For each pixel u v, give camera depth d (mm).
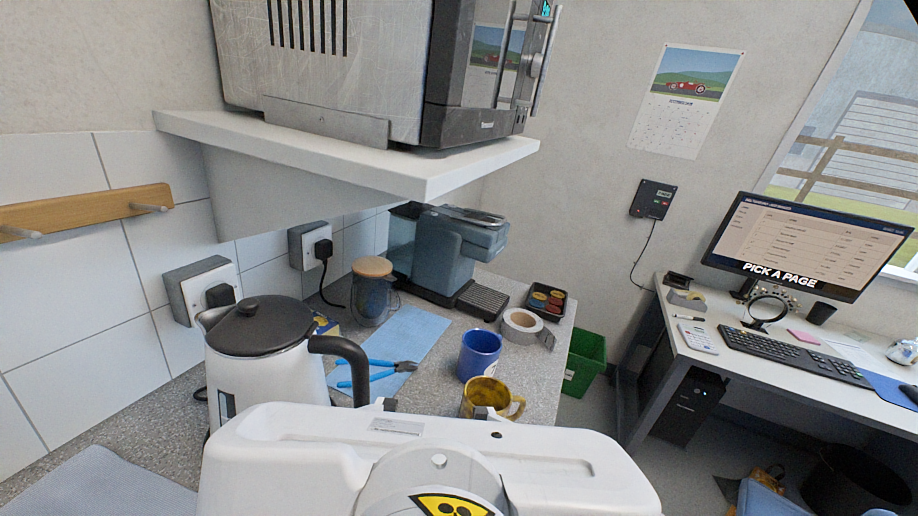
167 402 545
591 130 1670
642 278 1847
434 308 889
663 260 1772
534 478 143
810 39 1286
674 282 1669
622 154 1659
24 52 338
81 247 420
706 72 1427
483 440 173
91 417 489
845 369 1210
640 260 1815
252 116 519
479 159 478
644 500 137
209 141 427
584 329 2092
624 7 1448
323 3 395
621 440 1579
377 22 381
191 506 423
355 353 426
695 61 1426
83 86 384
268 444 131
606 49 1525
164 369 564
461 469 136
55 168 380
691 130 1519
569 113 1678
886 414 1061
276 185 480
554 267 2013
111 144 416
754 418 1901
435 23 359
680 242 1710
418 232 843
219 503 125
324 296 862
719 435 1867
